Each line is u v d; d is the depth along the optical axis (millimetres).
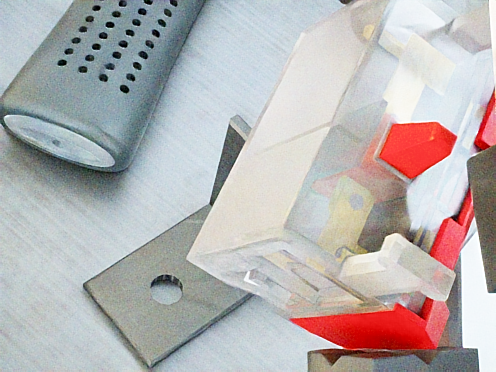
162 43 239
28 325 214
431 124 113
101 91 225
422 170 117
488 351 422
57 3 262
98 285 218
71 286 220
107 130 221
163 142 244
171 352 214
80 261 224
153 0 242
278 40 268
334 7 277
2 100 225
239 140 203
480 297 436
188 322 216
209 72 258
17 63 250
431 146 112
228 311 220
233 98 255
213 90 255
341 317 126
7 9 259
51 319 215
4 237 224
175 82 255
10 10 259
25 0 261
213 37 265
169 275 222
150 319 215
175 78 255
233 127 202
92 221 229
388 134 118
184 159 242
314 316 130
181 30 246
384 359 116
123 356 213
